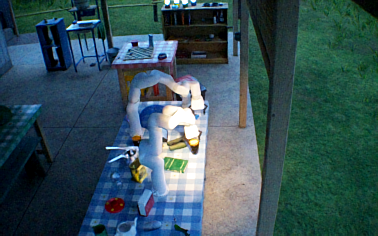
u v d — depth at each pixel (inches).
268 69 61.93
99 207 90.52
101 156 156.48
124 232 79.24
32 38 320.44
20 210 128.26
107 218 87.13
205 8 213.13
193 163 104.41
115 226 84.79
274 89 55.25
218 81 213.14
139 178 97.19
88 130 175.11
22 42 313.22
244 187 135.41
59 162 153.86
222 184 137.61
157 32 299.98
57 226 121.43
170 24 225.84
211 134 166.75
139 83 103.20
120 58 177.56
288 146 157.45
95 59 256.80
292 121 174.45
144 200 85.66
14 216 125.41
